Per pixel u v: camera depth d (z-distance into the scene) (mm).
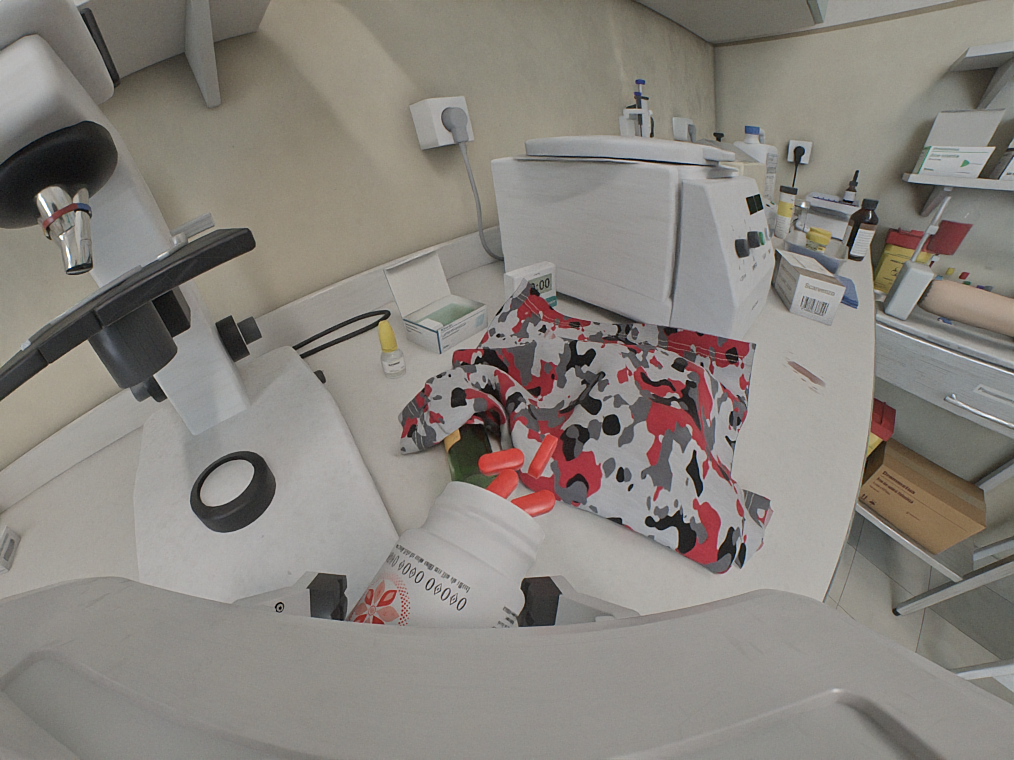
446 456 270
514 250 409
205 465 279
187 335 269
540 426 228
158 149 325
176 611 73
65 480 462
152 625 66
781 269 213
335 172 411
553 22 300
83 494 412
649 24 283
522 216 362
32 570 328
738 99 353
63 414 456
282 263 461
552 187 295
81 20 66
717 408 176
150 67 258
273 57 296
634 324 286
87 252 127
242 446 281
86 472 455
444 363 363
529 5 278
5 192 90
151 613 71
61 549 340
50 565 325
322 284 497
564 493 191
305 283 488
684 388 180
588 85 389
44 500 442
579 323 335
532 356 275
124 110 280
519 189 340
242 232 100
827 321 155
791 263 186
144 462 316
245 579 186
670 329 243
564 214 302
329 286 493
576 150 237
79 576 298
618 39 317
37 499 454
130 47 197
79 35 65
